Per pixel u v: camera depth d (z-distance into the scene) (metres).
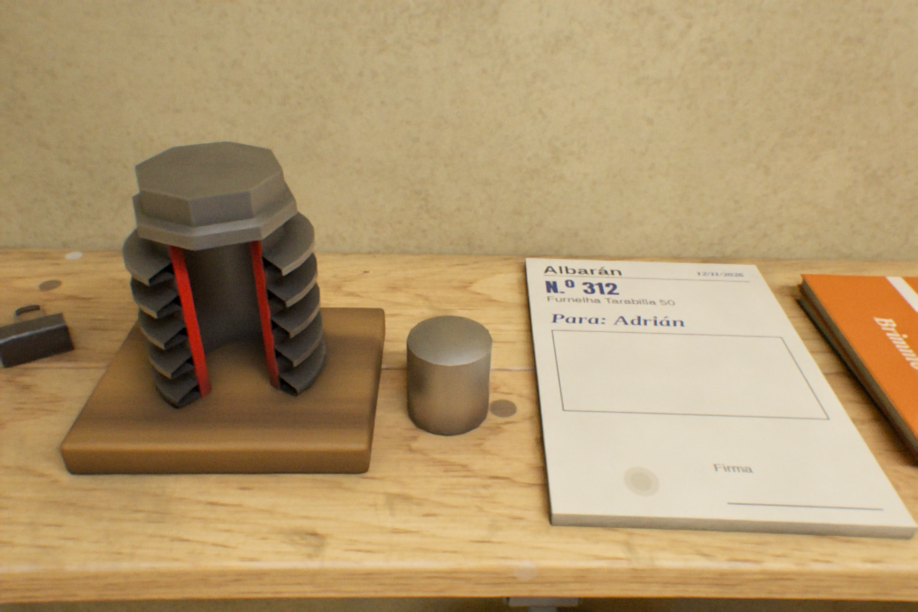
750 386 0.382
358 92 0.447
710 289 0.459
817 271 0.498
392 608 0.721
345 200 0.485
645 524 0.313
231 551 0.300
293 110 0.452
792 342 0.415
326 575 0.299
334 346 0.384
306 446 0.325
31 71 0.437
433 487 0.330
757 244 0.510
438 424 0.353
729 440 0.349
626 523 0.313
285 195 0.318
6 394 0.374
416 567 0.298
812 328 0.442
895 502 0.321
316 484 0.330
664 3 0.423
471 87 0.447
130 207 0.485
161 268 0.305
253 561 0.296
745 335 0.420
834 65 0.445
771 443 0.348
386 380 0.391
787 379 0.388
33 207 0.483
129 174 0.472
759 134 0.467
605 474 0.329
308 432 0.331
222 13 0.421
